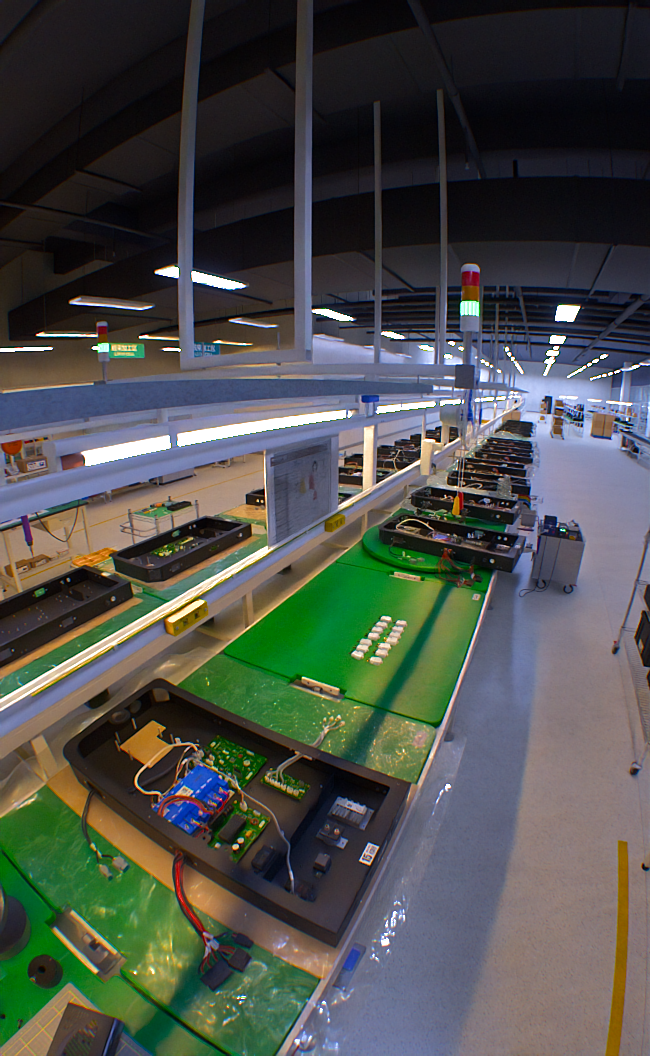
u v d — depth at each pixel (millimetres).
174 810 952
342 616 2048
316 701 1475
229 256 4474
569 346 11813
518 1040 773
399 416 1695
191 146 1493
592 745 2054
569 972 965
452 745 2179
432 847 1587
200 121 2673
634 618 3328
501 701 2498
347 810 1010
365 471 1592
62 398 350
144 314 6698
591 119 3089
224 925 715
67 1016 435
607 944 1027
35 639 1664
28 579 4074
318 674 1624
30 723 1328
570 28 1365
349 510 1379
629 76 1618
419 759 1206
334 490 1270
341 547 4464
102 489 563
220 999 554
